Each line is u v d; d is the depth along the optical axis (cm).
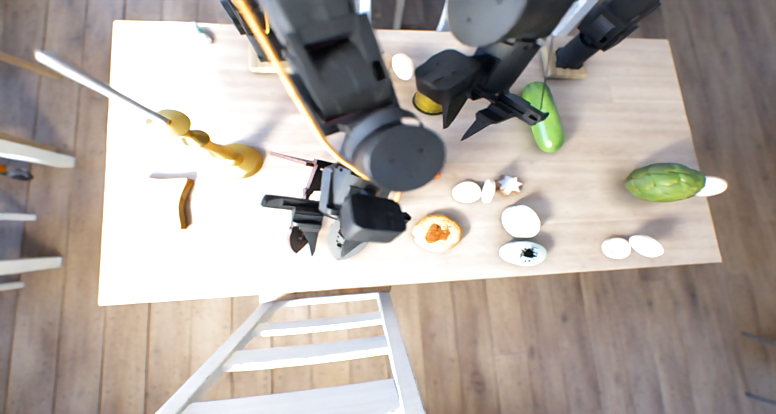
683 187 41.2
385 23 134.3
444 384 113.3
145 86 44.0
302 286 42.2
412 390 34.3
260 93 45.9
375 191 23.6
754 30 159.0
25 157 94.0
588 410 118.0
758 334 131.7
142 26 45.4
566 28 65.4
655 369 123.8
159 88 44.2
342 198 23.6
